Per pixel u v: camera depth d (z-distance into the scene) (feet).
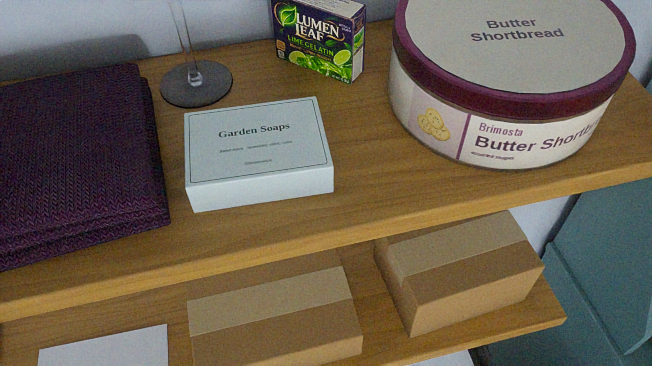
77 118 1.344
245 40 1.774
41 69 1.669
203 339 2.042
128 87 1.425
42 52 1.626
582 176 1.393
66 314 2.324
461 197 1.353
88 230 1.220
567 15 1.407
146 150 1.287
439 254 2.134
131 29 1.641
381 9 1.814
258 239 1.280
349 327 2.065
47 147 1.279
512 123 1.262
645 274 2.669
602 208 2.894
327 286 2.176
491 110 1.243
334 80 1.643
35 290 1.201
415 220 1.342
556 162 1.411
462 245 2.159
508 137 1.299
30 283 1.212
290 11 1.537
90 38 1.630
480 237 2.182
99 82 1.440
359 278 2.419
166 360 2.183
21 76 1.670
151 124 1.415
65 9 1.541
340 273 2.214
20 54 1.613
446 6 1.440
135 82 1.446
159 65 1.699
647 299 2.691
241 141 1.341
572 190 1.426
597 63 1.282
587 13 1.412
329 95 1.600
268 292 2.162
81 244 1.238
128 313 2.324
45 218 1.150
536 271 2.104
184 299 2.363
